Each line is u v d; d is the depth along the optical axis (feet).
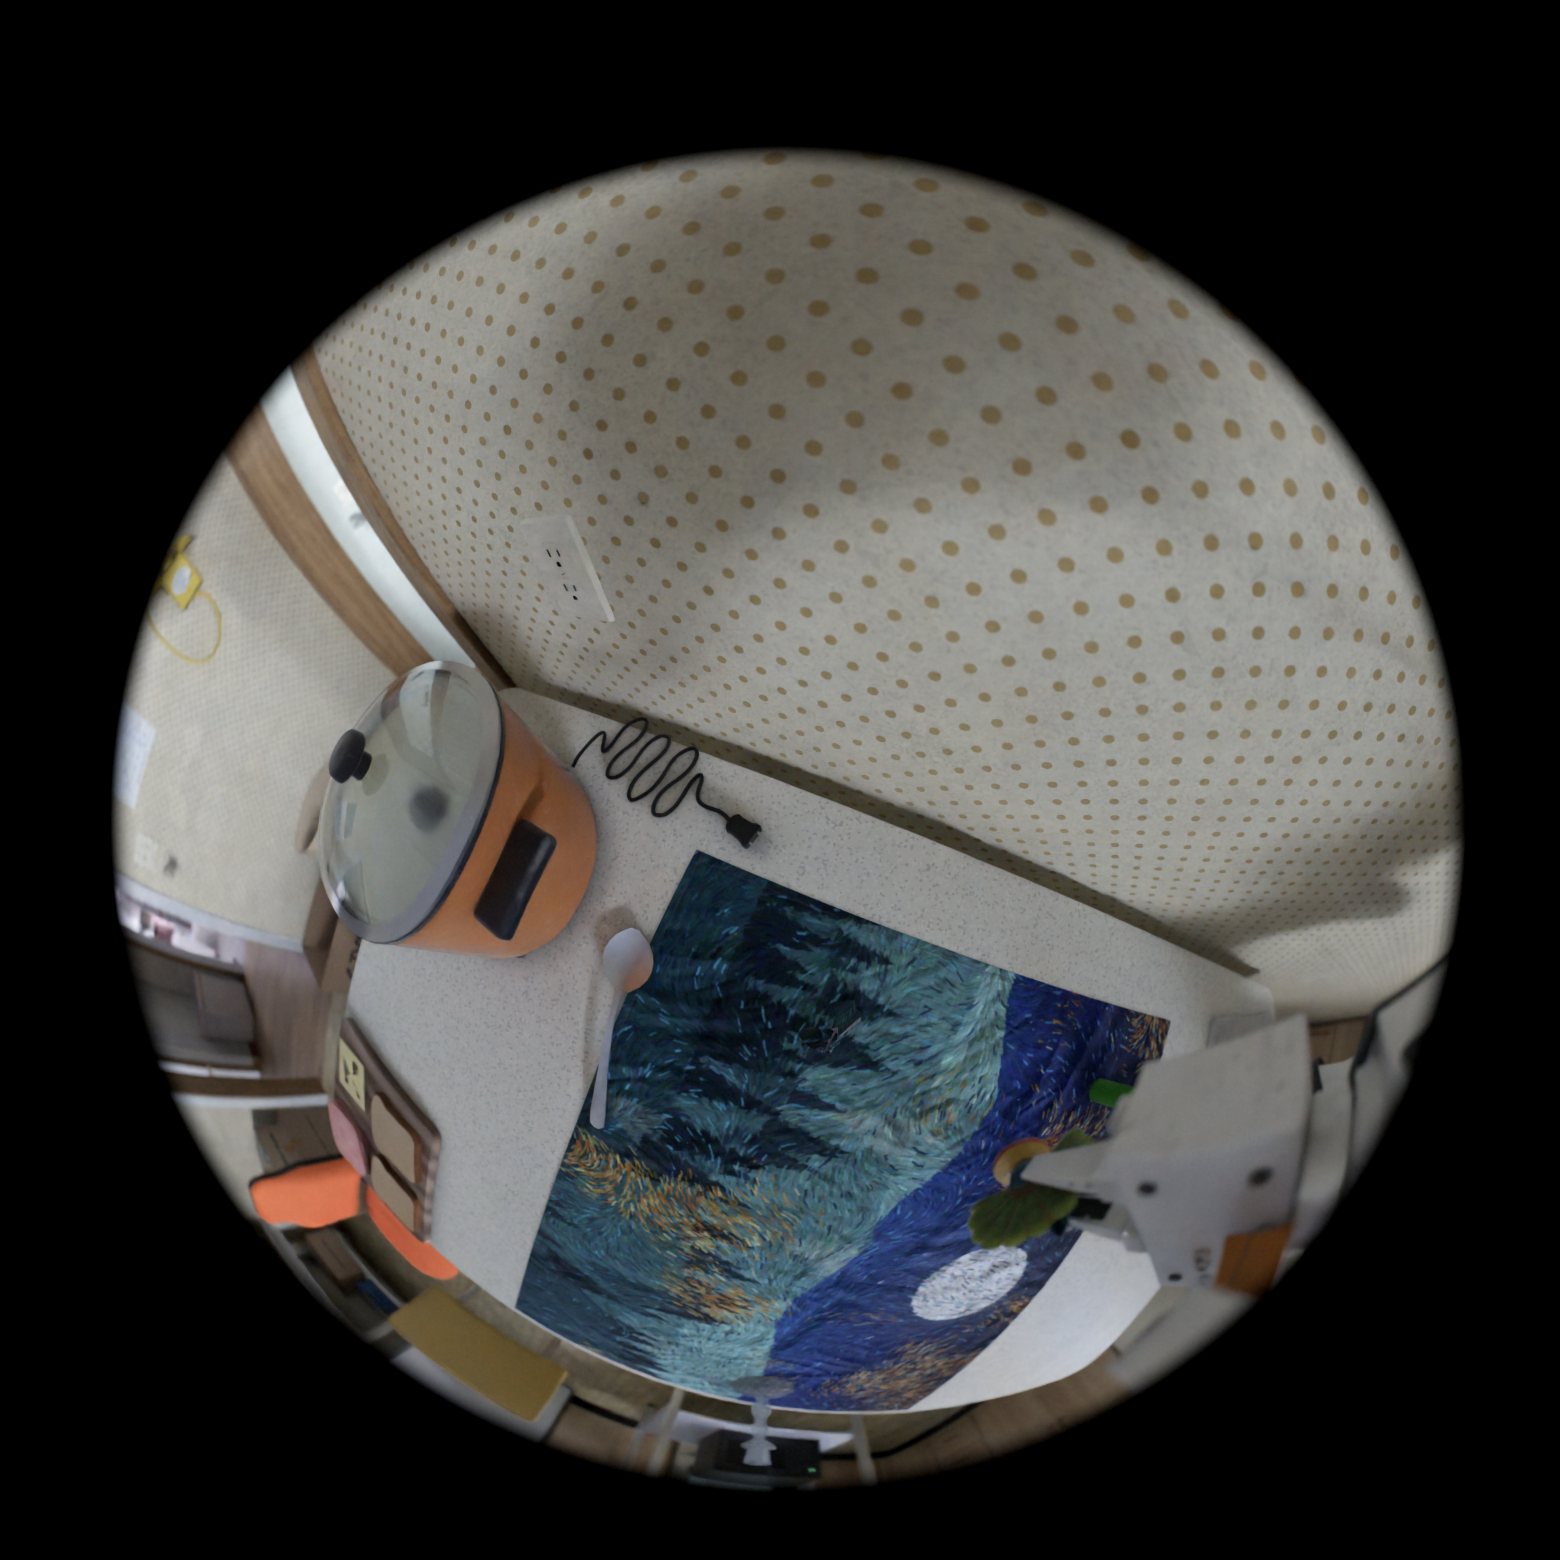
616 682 1.316
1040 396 0.193
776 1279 0.653
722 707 1.208
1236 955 0.992
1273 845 0.476
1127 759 0.640
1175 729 0.498
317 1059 2.218
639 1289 0.589
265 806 1.565
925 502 0.419
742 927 1.122
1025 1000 1.021
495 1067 0.914
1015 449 0.281
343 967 2.388
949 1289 0.581
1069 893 1.331
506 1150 0.790
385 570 2.271
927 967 1.074
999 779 0.943
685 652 1.005
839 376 0.272
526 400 0.316
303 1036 2.288
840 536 0.534
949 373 0.219
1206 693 0.392
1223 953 1.052
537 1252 0.599
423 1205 0.529
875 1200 0.791
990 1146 0.840
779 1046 0.995
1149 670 0.446
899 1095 0.932
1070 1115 0.847
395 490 0.491
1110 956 1.054
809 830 1.234
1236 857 0.611
